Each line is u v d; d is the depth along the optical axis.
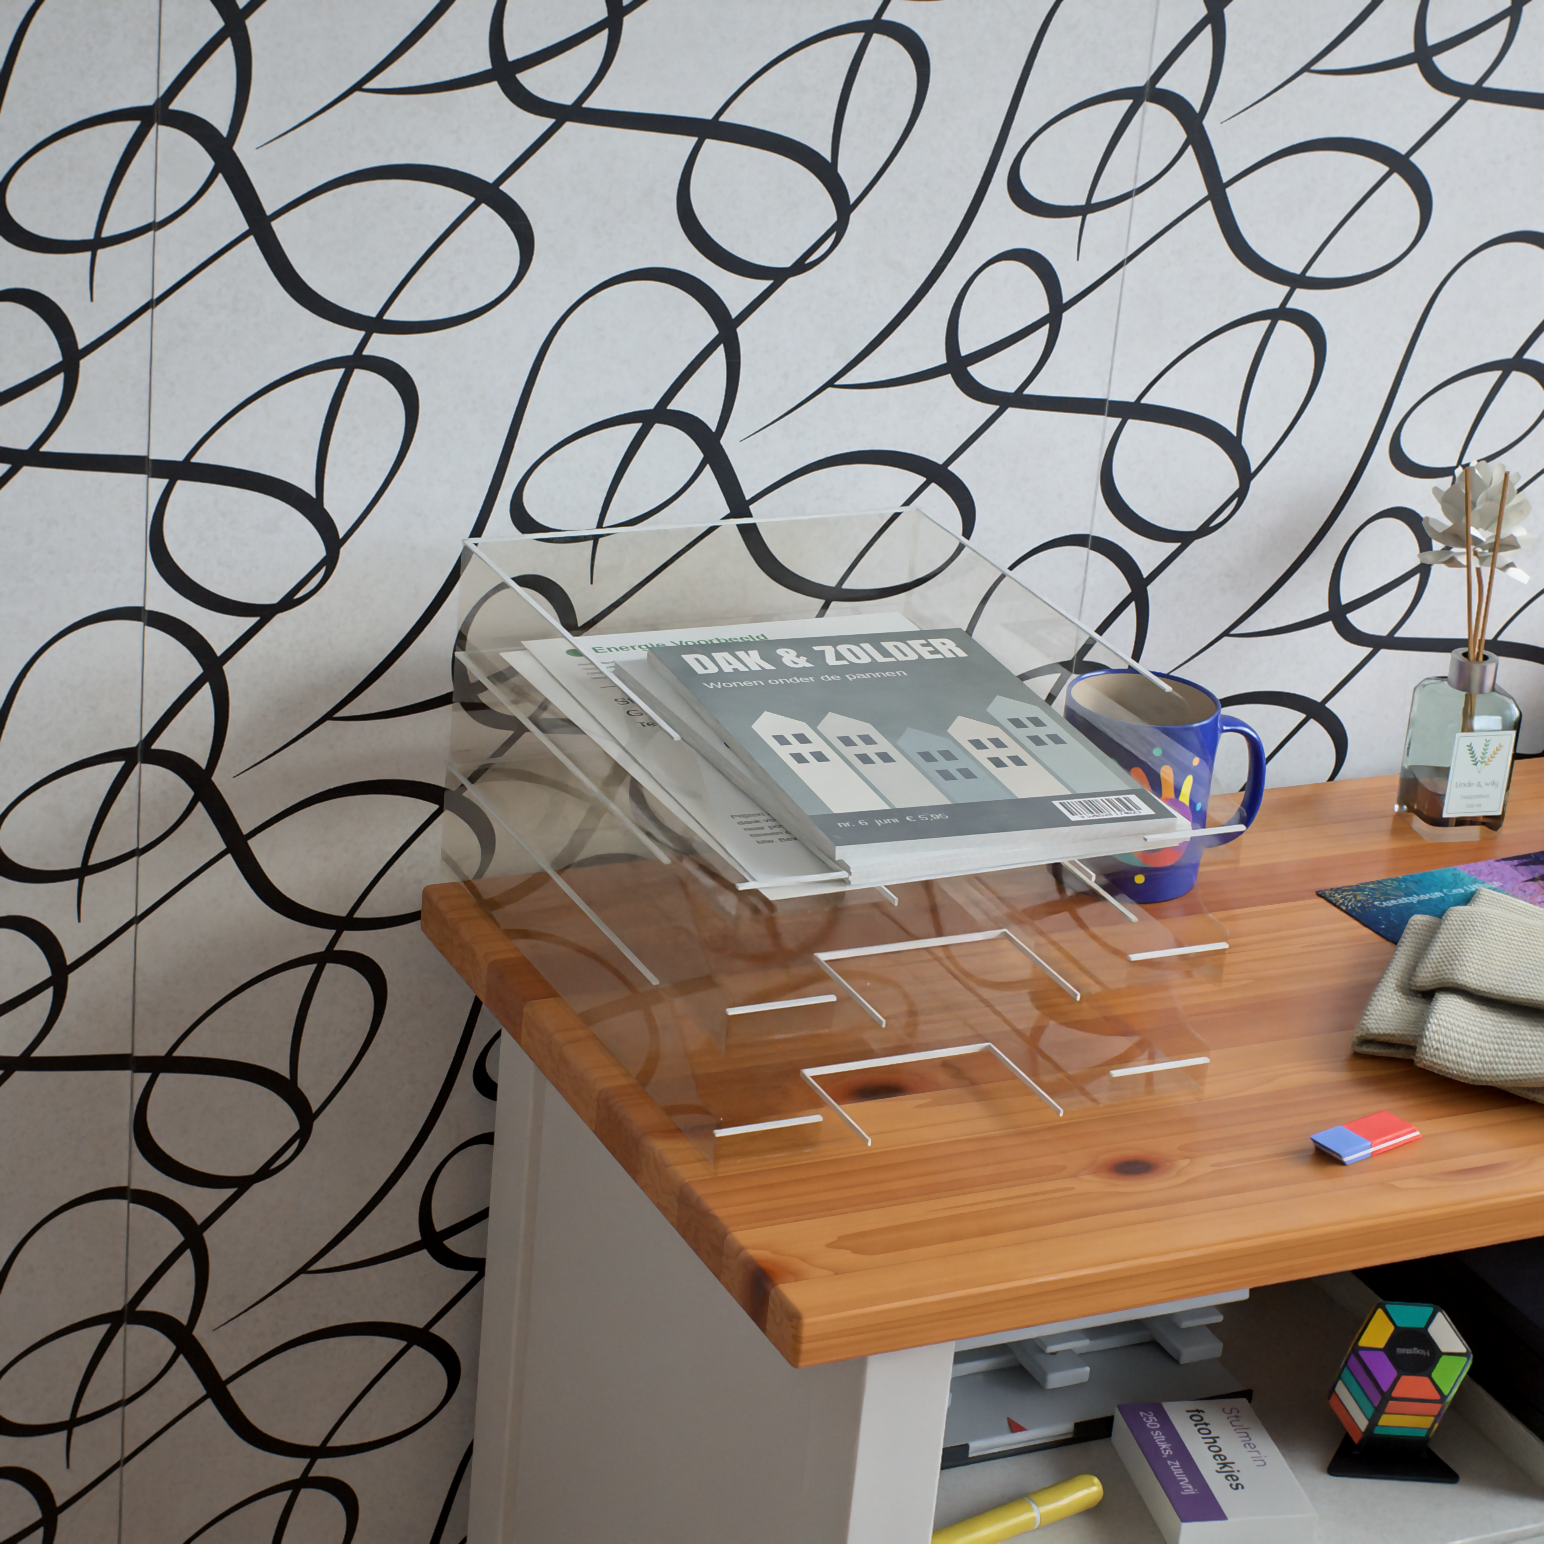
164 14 1.781
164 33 1.784
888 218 1.989
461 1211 2.115
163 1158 2.019
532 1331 2.059
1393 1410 1.941
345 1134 2.062
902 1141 1.776
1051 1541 1.891
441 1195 2.105
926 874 1.725
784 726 1.828
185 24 1.787
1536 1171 1.804
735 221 1.951
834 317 1.997
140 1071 1.993
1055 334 2.060
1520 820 2.191
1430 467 2.206
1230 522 2.159
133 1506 2.096
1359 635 2.231
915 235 1.999
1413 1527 1.930
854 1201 1.721
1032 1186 1.748
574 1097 1.825
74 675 1.891
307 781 1.969
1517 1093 1.864
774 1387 1.788
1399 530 2.214
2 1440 2.044
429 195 1.873
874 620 2.014
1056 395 2.076
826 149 1.957
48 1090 1.974
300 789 1.969
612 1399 1.967
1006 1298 1.672
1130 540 2.134
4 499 1.839
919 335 2.024
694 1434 1.877
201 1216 2.043
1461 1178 1.792
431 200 1.874
